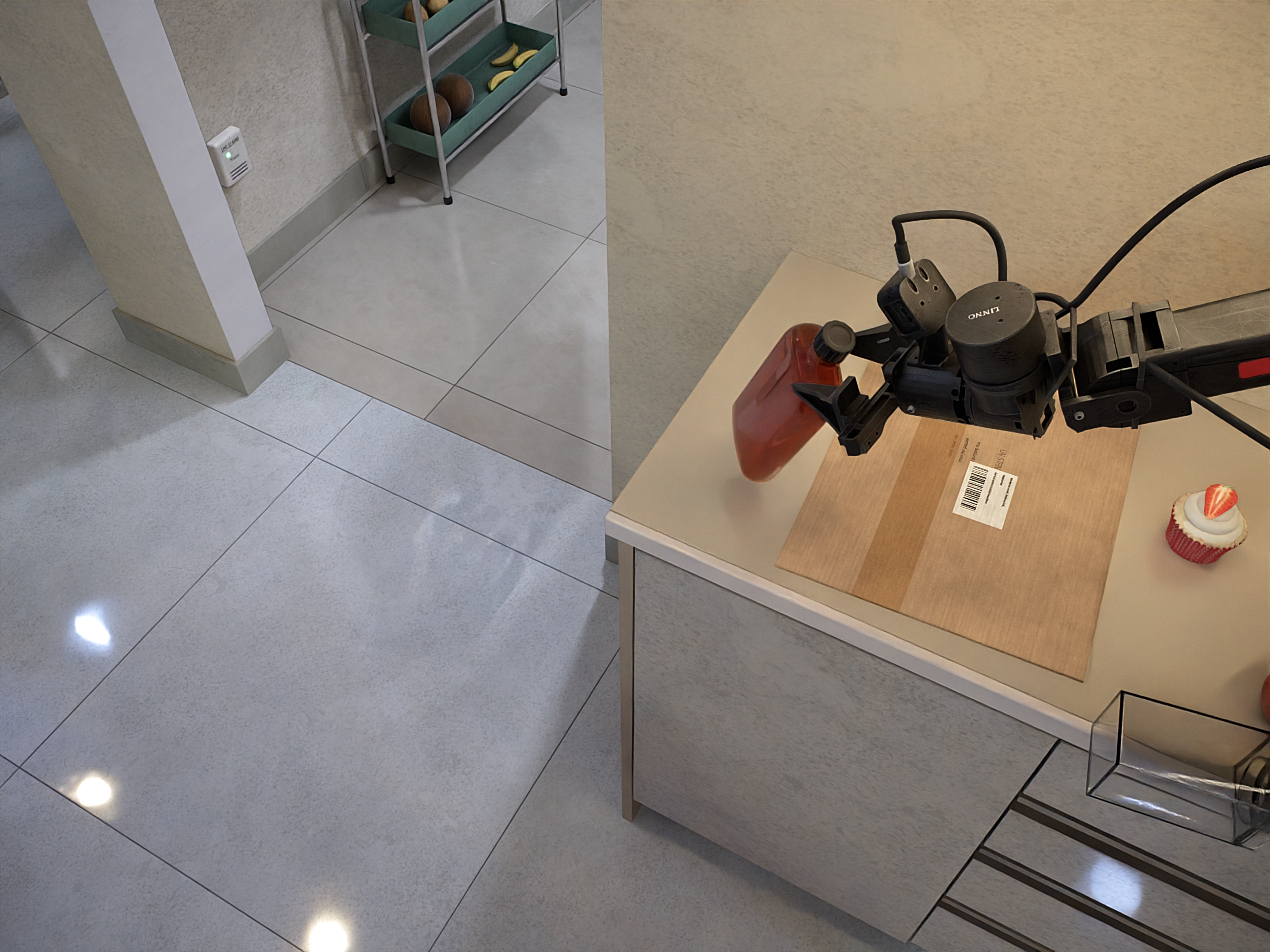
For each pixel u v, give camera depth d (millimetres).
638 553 1132
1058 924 1261
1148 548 1042
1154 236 1082
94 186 2069
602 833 1751
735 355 1209
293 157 2550
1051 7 976
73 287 2594
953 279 1240
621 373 1671
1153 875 1084
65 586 2051
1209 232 1052
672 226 1398
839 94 1144
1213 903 1066
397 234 2725
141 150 1897
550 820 1765
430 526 2143
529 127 3027
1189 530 1006
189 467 2238
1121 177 1056
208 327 2253
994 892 1285
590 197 2824
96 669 1939
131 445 2276
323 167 2659
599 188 2849
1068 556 1032
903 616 993
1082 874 1150
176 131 1925
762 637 1129
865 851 1385
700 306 1478
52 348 2461
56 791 1795
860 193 1219
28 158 2928
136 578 2063
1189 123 988
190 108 1933
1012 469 1100
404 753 1838
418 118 2710
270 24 2326
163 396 2367
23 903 1679
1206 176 1015
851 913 1564
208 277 2135
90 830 1752
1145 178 1045
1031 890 1234
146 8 1772
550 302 2564
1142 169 1040
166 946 1639
